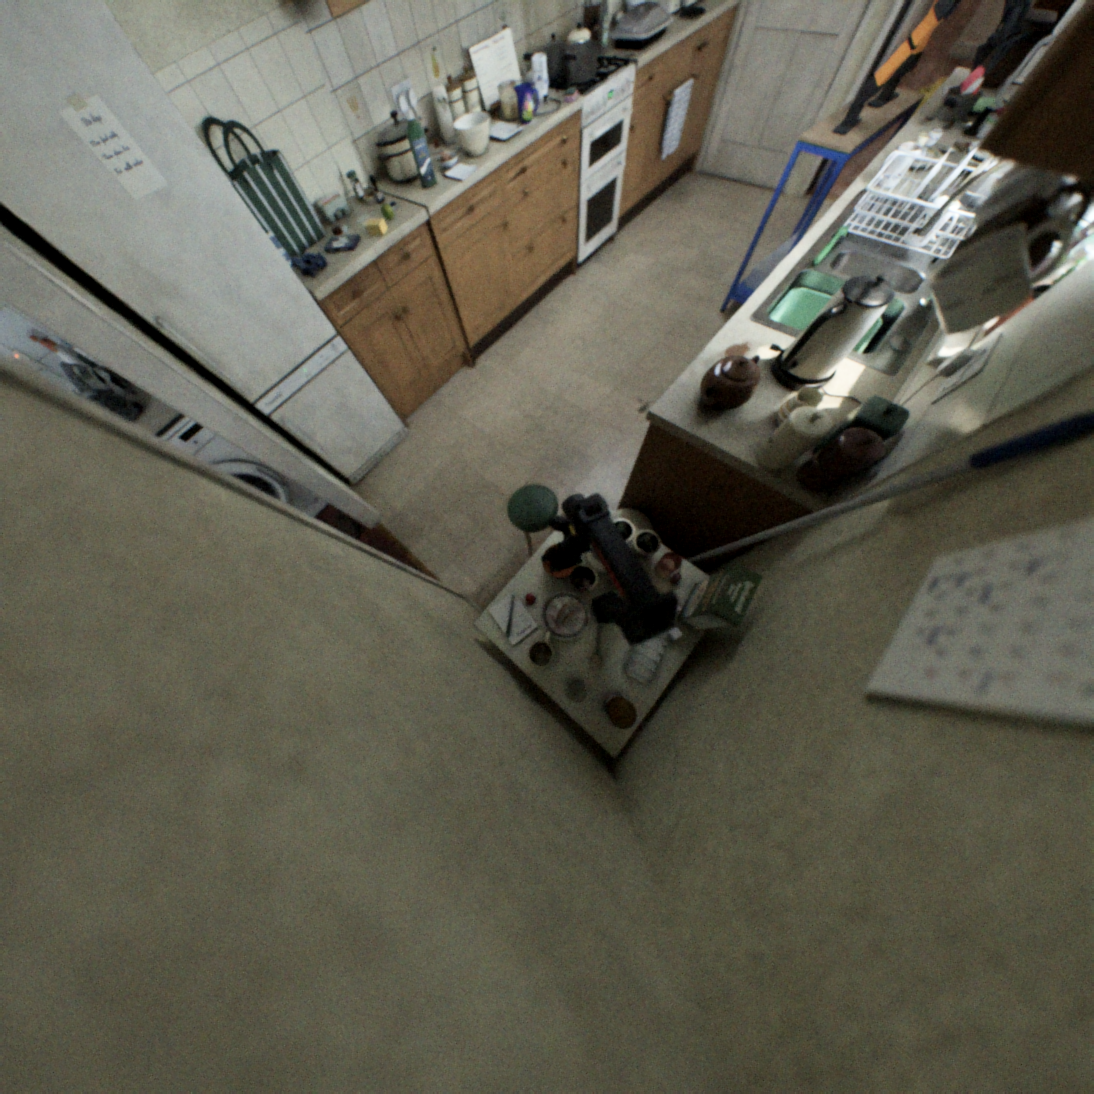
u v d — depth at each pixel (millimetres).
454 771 296
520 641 865
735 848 341
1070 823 165
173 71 988
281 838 146
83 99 679
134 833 110
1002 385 465
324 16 1144
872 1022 176
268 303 1180
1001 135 282
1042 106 257
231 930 108
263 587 317
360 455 1927
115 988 81
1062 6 2014
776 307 1008
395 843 188
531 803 351
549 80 1739
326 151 1387
